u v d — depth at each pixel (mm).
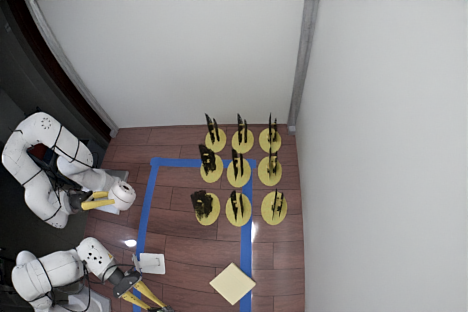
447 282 64
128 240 556
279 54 529
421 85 119
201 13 409
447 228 83
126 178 685
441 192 97
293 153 742
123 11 359
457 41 67
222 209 633
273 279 503
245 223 605
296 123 755
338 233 303
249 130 804
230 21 436
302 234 579
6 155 176
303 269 515
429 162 114
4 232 861
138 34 436
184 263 528
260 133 796
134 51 485
